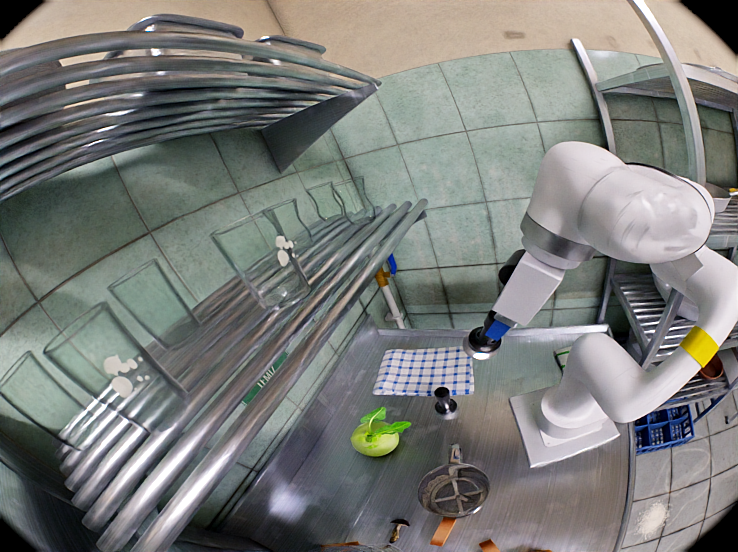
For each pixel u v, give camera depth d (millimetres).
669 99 268
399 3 396
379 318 940
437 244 905
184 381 203
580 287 787
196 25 143
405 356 757
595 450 316
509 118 562
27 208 158
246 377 190
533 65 425
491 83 511
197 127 319
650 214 103
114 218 276
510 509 284
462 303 1025
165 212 348
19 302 154
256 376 195
